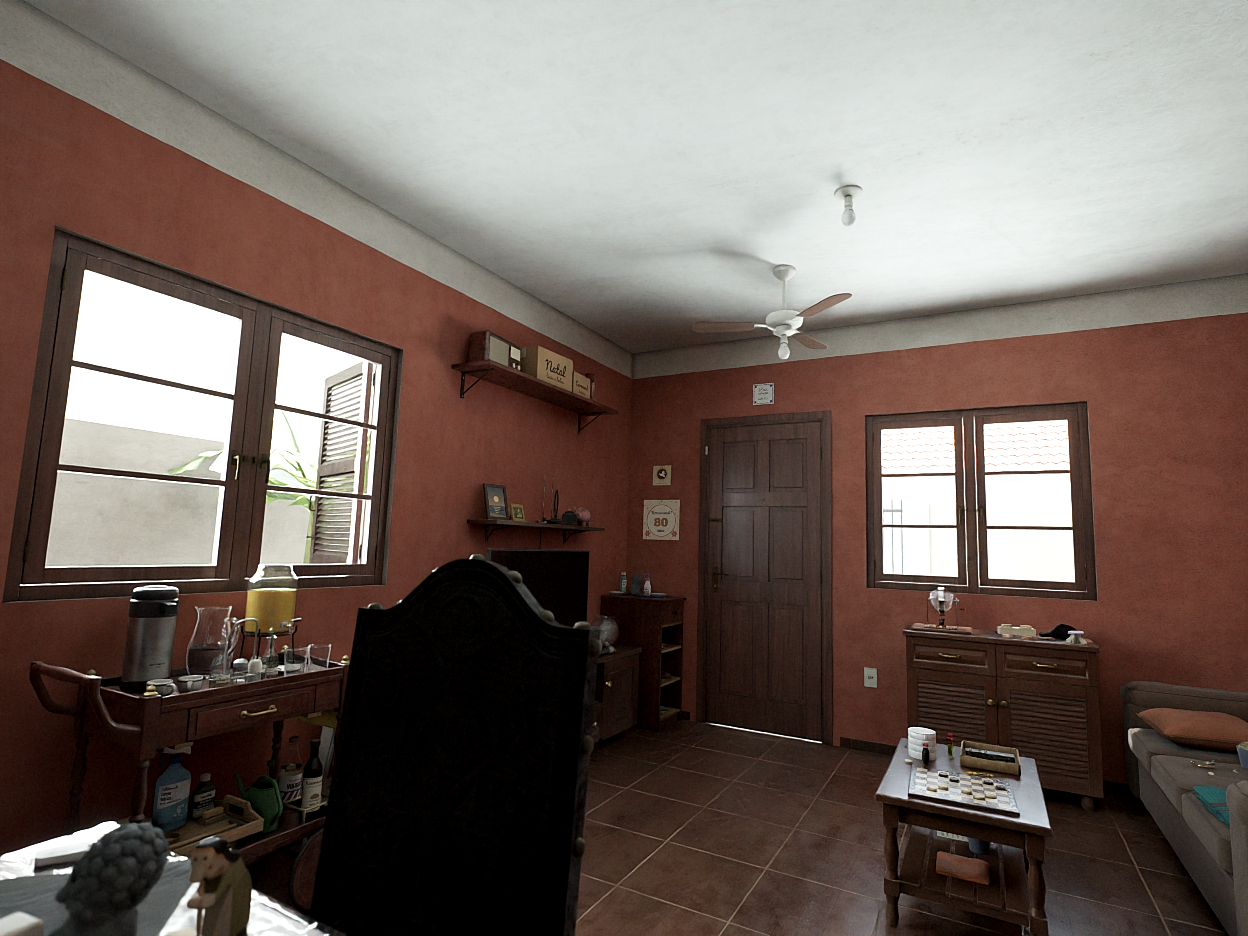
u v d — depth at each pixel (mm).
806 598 4308
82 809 1970
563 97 2237
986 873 2188
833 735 4127
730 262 3482
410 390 3151
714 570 4638
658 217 3031
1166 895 2396
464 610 982
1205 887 2207
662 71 2100
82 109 2019
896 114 2268
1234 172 2538
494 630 952
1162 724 2859
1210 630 3314
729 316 4291
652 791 3248
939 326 4104
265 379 2545
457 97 2255
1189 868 2381
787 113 2281
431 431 3264
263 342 2541
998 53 1979
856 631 4133
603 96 2226
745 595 4510
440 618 997
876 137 2397
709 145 2477
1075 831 2936
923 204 2844
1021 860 2311
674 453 4903
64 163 1975
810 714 4209
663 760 3725
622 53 2028
